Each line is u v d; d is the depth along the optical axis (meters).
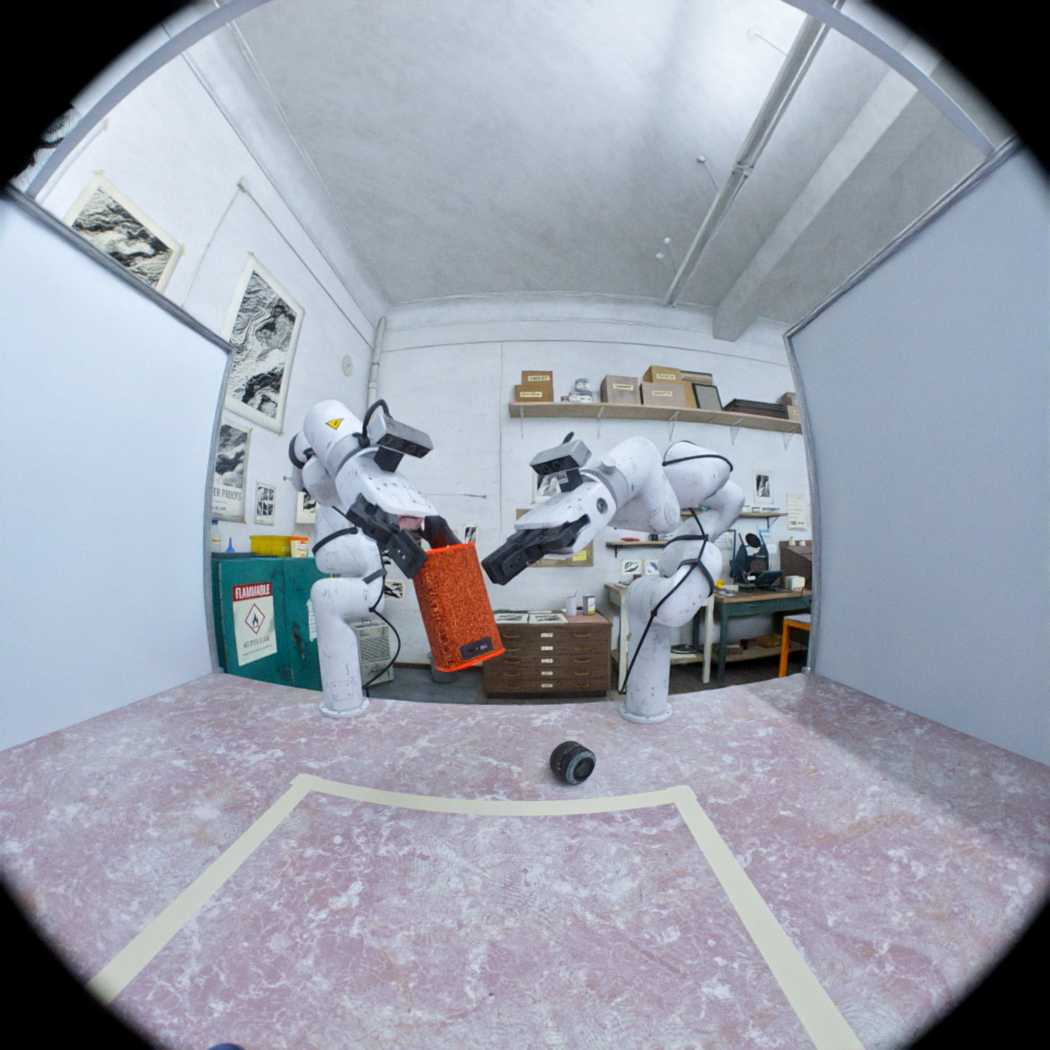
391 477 0.396
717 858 0.289
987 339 0.237
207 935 0.113
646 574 3.405
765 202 1.700
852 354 0.616
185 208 0.780
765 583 3.016
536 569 3.420
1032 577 0.207
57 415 0.289
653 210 2.075
